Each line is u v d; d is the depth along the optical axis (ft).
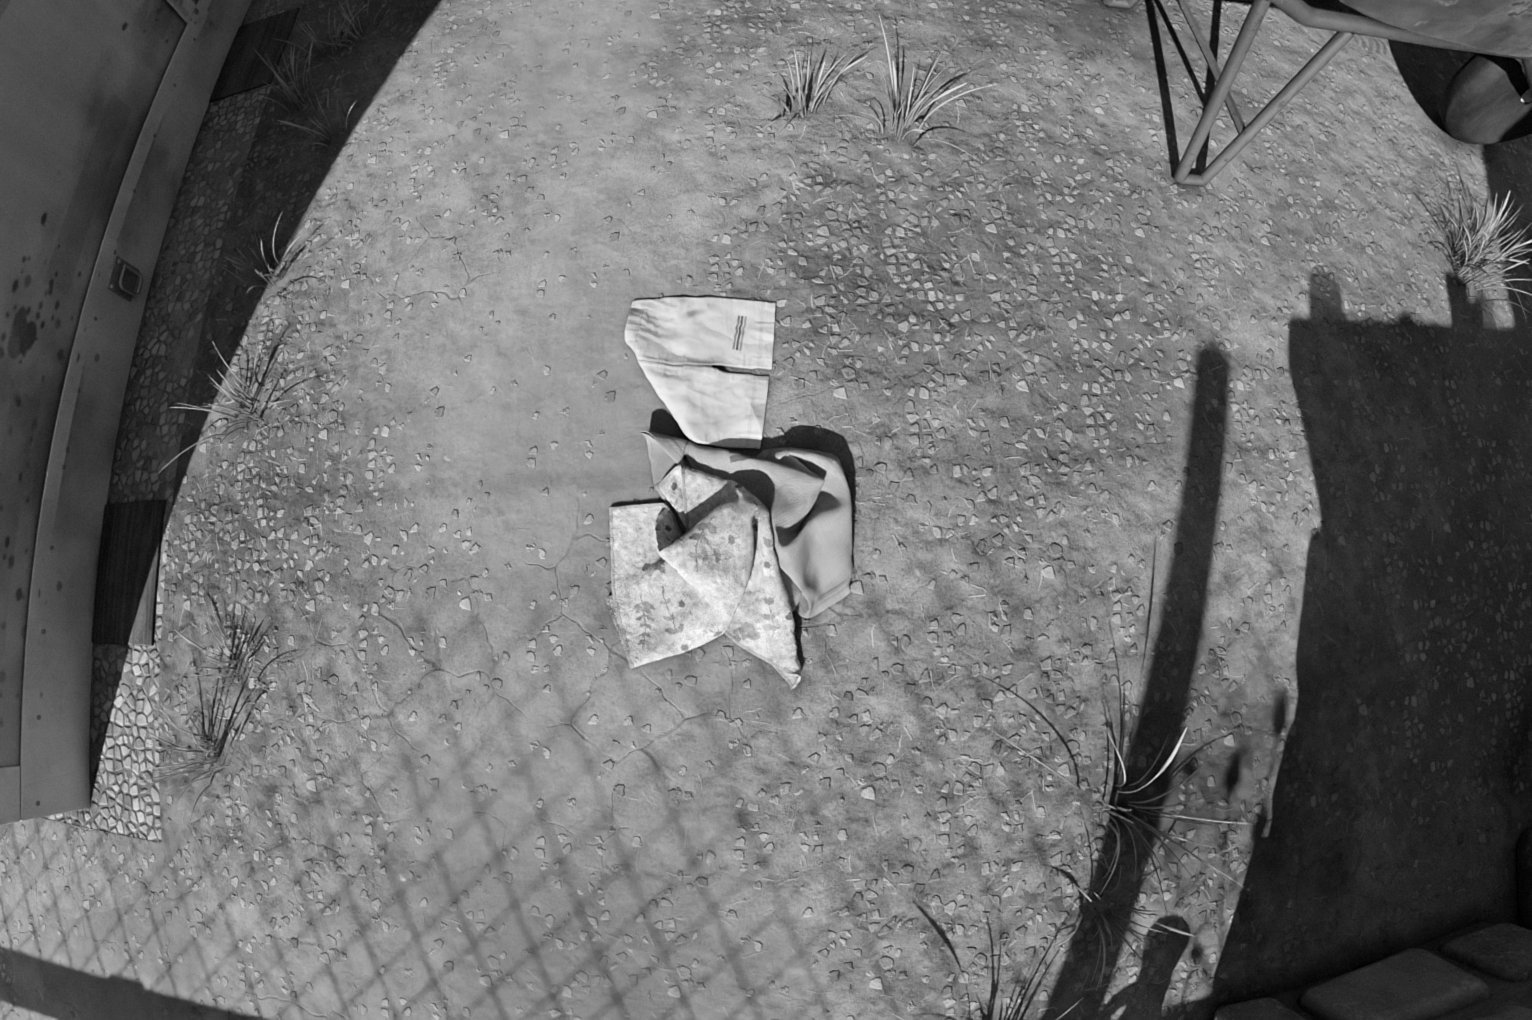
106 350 3.085
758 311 3.149
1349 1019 1.937
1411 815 2.489
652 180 3.353
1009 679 2.760
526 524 2.974
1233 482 2.908
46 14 2.391
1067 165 3.319
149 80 3.204
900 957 2.511
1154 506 2.898
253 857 2.647
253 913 2.583
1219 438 2.959
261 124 3.638
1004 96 3.434
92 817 2.686
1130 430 2.981
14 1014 2.403
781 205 3.291
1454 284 3.128
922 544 2.900
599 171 3.381
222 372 3.222
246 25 3.897
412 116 3.552
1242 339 3.071
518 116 3.501
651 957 2.542
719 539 2.764
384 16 3.801
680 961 2.536
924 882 2.583
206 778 2.735
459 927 2.579
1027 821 2.621
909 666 2.789
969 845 2.610
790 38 3.565
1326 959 2.365
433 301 3.246
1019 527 2.901
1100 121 3.390
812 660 2.809
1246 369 3.034
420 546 2.967
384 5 3.831
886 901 2.571
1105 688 2.731
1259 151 3.344
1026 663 2.771
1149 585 2.821
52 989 2.449
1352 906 2.414
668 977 2.520
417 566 2.946
